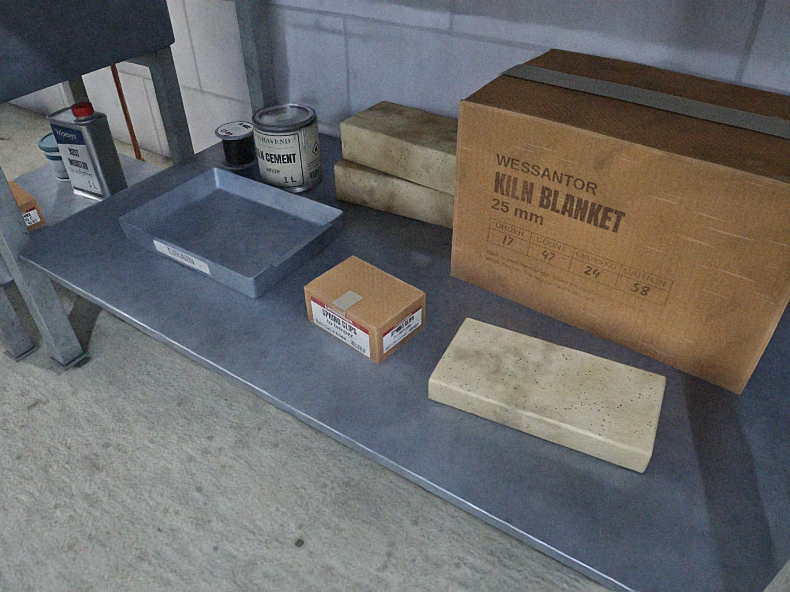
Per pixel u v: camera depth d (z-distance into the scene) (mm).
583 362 653
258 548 772
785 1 728
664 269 632
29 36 870
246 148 1084
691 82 716
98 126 1114
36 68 895
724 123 617
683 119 625
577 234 674
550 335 735
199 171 1090
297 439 908
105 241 913
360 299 706
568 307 736
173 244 832
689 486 566
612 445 572
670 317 658
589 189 637
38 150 1733
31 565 752
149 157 1677
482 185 720
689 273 618
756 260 570
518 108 652
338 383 678
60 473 862
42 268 862
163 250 859
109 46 981
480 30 975
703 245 594
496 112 658
